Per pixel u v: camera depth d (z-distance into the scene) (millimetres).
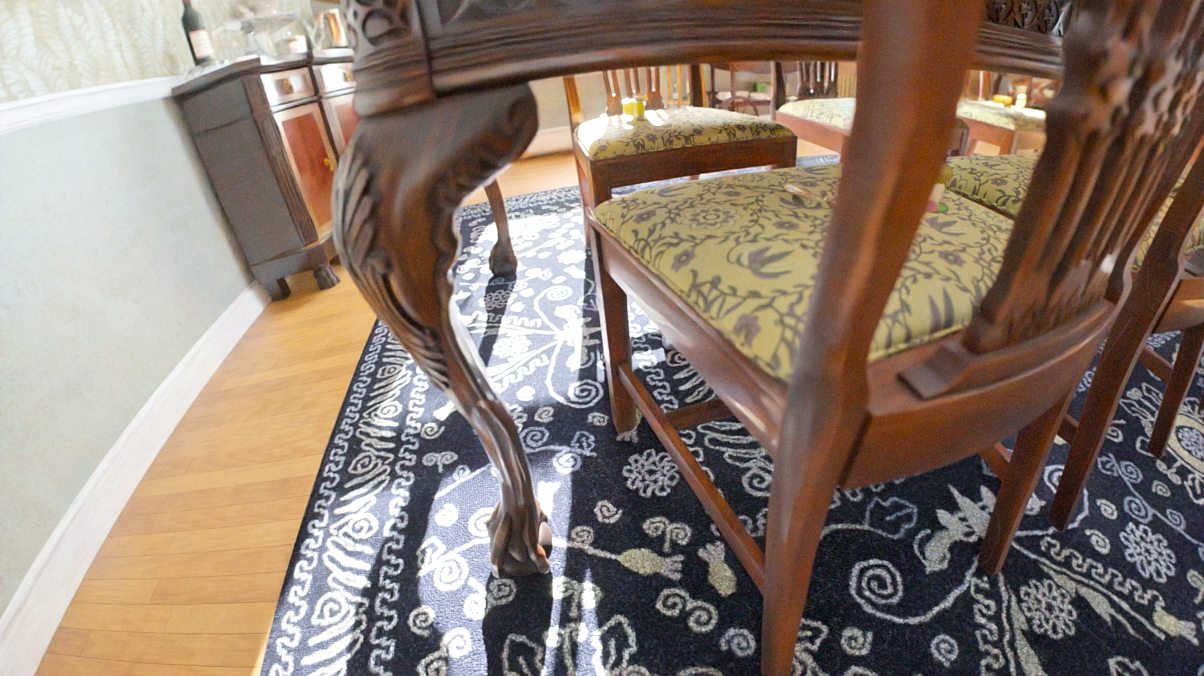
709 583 569
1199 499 428
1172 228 295
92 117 766
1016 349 241
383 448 859
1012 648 391
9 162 540
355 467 820
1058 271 223
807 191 503
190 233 1169
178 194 1118
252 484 800
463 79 287
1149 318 343
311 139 1456
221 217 1341
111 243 843
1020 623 411
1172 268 304
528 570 579
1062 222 188
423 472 798
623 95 2893
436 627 550
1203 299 320
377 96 277
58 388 645
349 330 1296
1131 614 355
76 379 697
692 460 555
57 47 626
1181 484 464
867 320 217
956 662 403
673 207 501
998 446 478
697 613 535
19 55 526
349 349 1204
